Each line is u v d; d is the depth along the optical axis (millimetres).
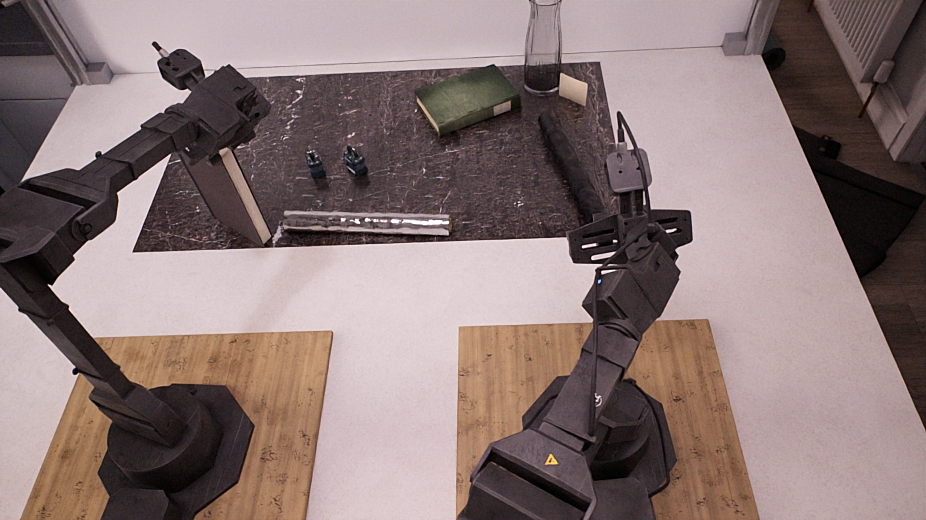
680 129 1310
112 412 828
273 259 1162
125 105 1448
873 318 1028
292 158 1314
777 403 952
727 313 1048
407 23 1418
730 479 878
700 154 1265
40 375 1043
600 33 1439
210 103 794
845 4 2639
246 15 1401
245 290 1124
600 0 1376
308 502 900
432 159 1292
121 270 1165
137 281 1148
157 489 892
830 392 958
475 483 536
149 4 1380
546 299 1081
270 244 1181
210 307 1106
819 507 862
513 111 1366
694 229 1154
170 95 1461
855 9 2570
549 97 1387
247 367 1019
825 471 890
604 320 638
